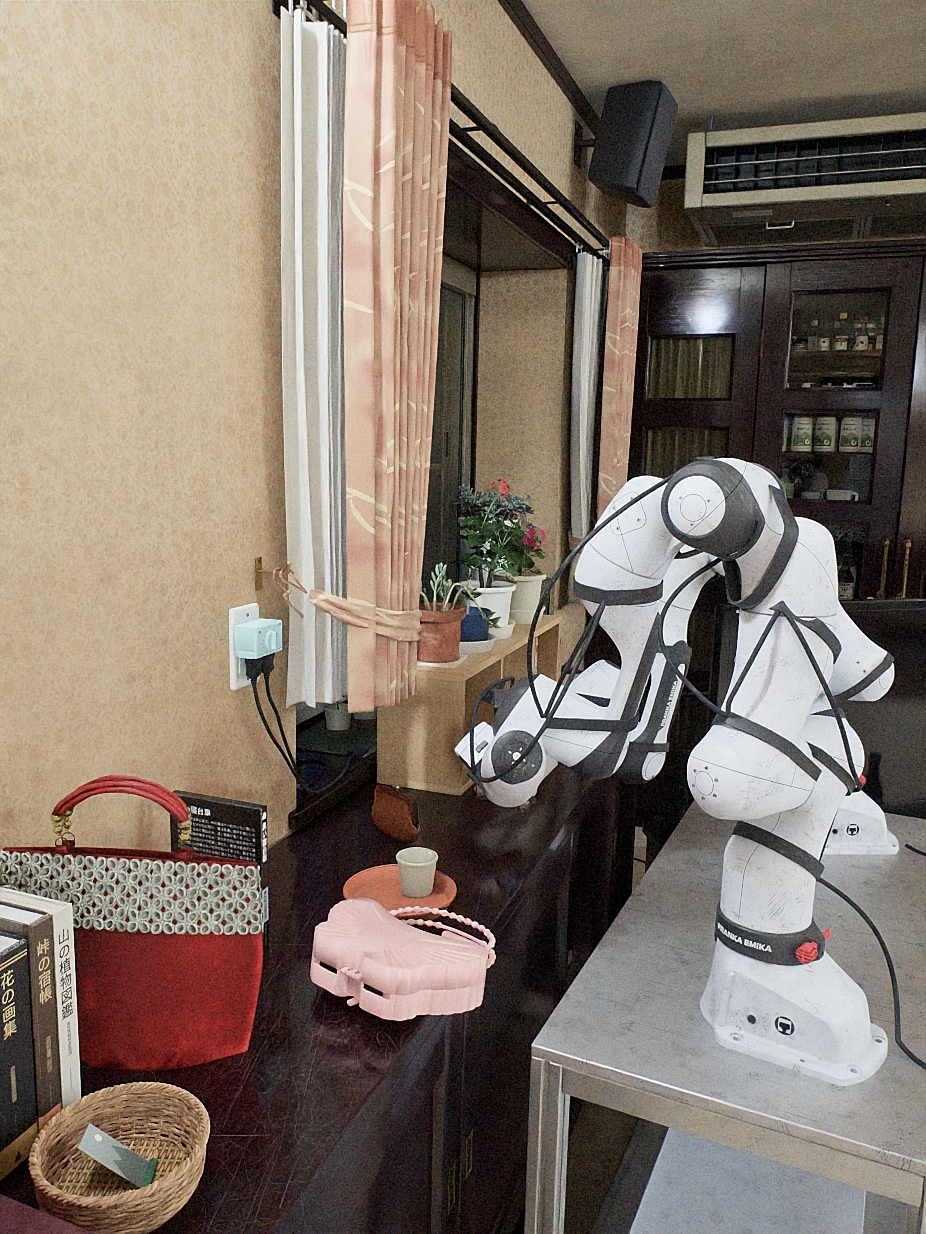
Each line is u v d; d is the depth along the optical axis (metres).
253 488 1.397
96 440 1.089
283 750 1.538
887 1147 0.998
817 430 3.166
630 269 2.869
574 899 1.800
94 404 1.081
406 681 1.533
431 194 1.472
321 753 1.871
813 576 1.089
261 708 1.407
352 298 1.345
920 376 2.954
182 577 1.257
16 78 0.945
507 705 1.331
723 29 2.386
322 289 1.407
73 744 1.093
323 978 1.082
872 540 3.096
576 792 1.788
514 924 1.416
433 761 1.764
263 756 1.482
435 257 1.511
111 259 1.088
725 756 1.095
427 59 1.414
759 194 2.899
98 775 1.136
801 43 2.456
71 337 1.041
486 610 1.959
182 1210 0.792
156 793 0.957
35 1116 0.847
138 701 1.194
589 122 2.945
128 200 1.106
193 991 0.970
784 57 2.544
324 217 1.385
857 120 2.779
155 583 1.206
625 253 2.869
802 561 1.088
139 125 1.114
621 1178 1.623
